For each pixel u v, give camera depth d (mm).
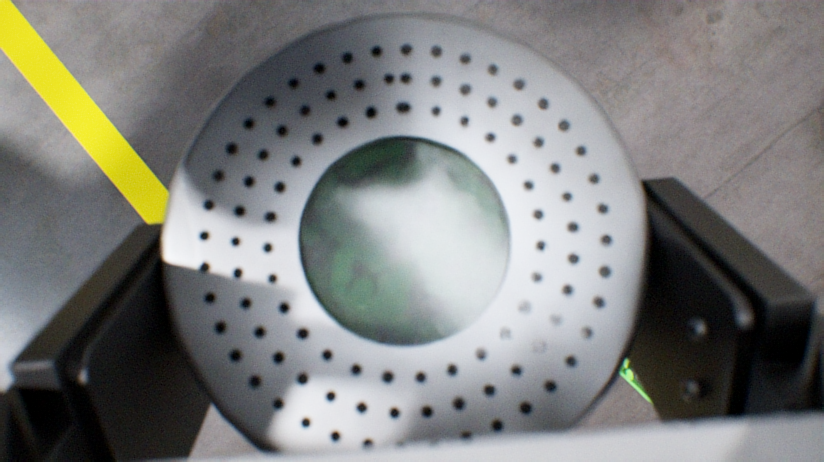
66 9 390
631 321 85
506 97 91
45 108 397
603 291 86
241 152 91
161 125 401
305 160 90
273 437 84
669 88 406
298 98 92
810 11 402
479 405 84
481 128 90
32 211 405
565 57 402
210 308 87
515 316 86
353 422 84
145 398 82
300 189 90
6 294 412
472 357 85
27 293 412
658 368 91
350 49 93
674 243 81
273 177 90
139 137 401
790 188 416
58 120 399
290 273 88
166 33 394
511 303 86
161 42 394
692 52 403
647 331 94
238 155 91
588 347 85
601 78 404
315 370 85
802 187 417
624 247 87
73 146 401
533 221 88
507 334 85
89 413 70
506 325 86
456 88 92
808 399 61
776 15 402
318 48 93
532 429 83
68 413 68
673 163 412
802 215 419
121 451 74
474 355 85
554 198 88
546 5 397
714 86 407
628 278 86
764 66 406
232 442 429
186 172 90
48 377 66
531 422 83
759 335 65
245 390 85
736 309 66
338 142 91
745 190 416
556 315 85
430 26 93
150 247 92
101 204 406
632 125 408
